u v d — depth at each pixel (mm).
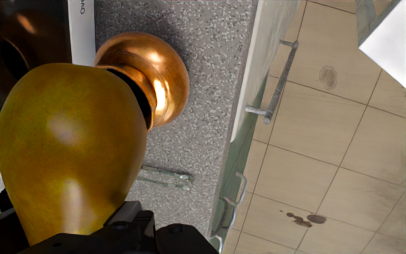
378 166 1452
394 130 1335
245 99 531
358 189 1555
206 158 496
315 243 1850
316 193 1653
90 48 424
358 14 527
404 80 425
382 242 1684
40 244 80
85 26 398
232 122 475
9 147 111
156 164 538
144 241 109
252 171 1712
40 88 114
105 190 121
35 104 111
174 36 406
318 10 1192
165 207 591
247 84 503
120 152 123
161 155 524
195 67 420
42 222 122
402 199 1498
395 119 1308
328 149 1495
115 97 124
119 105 124
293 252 1951
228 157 875
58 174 111
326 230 1767
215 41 393
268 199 1781
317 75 1330
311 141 1504
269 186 1730
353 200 1600
